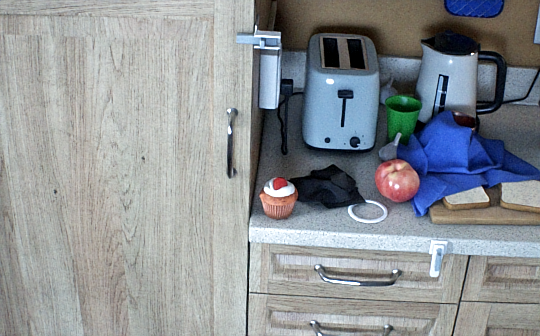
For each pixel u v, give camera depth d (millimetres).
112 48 1579
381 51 2196
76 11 1543
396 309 1854
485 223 1749
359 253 1782
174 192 1734
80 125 1668
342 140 1942
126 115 1650
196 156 1691
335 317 1883
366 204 1803
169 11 1533
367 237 1716
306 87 1937
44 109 1654
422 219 1763
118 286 1872
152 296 1880
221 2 1518
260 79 1772
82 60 1595
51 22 1563
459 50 1943
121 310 1908
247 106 1623
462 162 1876
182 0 1521
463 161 1873
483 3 2080
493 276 1797
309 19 2164
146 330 1934
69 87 1626
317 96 1898
